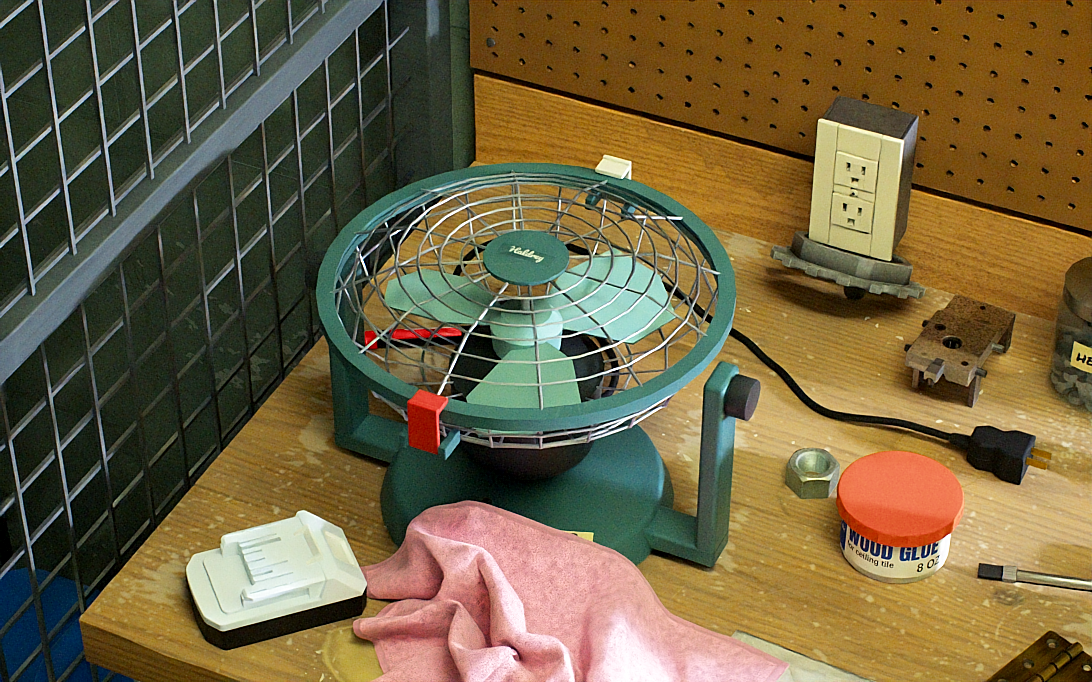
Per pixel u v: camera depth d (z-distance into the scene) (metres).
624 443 1.859
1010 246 2.001
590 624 1.710
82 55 2.371
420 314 1.750
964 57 1.913
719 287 1.724
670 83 2.053
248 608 1.726
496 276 1.697
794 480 1.856
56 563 2.874
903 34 1.925
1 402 1.674
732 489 1.867
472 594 1.720
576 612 1.741
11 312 1.660
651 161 2.115
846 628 1.753
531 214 2.139
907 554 1.767
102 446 1.819
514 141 2.169
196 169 1.815
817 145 1.947
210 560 1.761
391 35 2.132
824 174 1.961
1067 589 1.783
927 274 2.055
